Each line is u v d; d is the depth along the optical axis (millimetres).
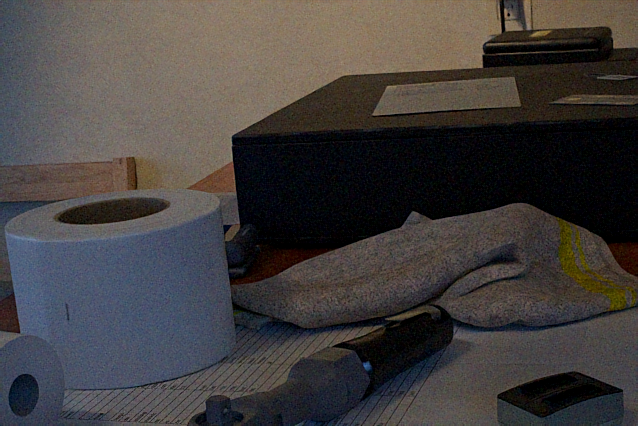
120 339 845
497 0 1949
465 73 1464
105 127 2186
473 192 1122
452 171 1123
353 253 1015
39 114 2216
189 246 858
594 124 1079
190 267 860
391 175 1139
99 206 941
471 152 1114
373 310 926
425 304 946
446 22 1982
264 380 845
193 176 2161
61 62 2181
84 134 2200
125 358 848
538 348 854
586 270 996
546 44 1574
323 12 2034
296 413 726
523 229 950
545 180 1101
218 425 682
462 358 850
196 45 2106
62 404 781
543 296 900
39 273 847
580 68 1419
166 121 2152
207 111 2127
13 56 2204
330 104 1312
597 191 1091
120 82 2159
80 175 2178
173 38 2114
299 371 752
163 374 857
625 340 852
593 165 1087
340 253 1022
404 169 1134
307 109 1291
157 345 852
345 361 764
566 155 1091
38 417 763
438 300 921
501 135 1103
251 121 2109
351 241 1164
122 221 868
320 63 2054
